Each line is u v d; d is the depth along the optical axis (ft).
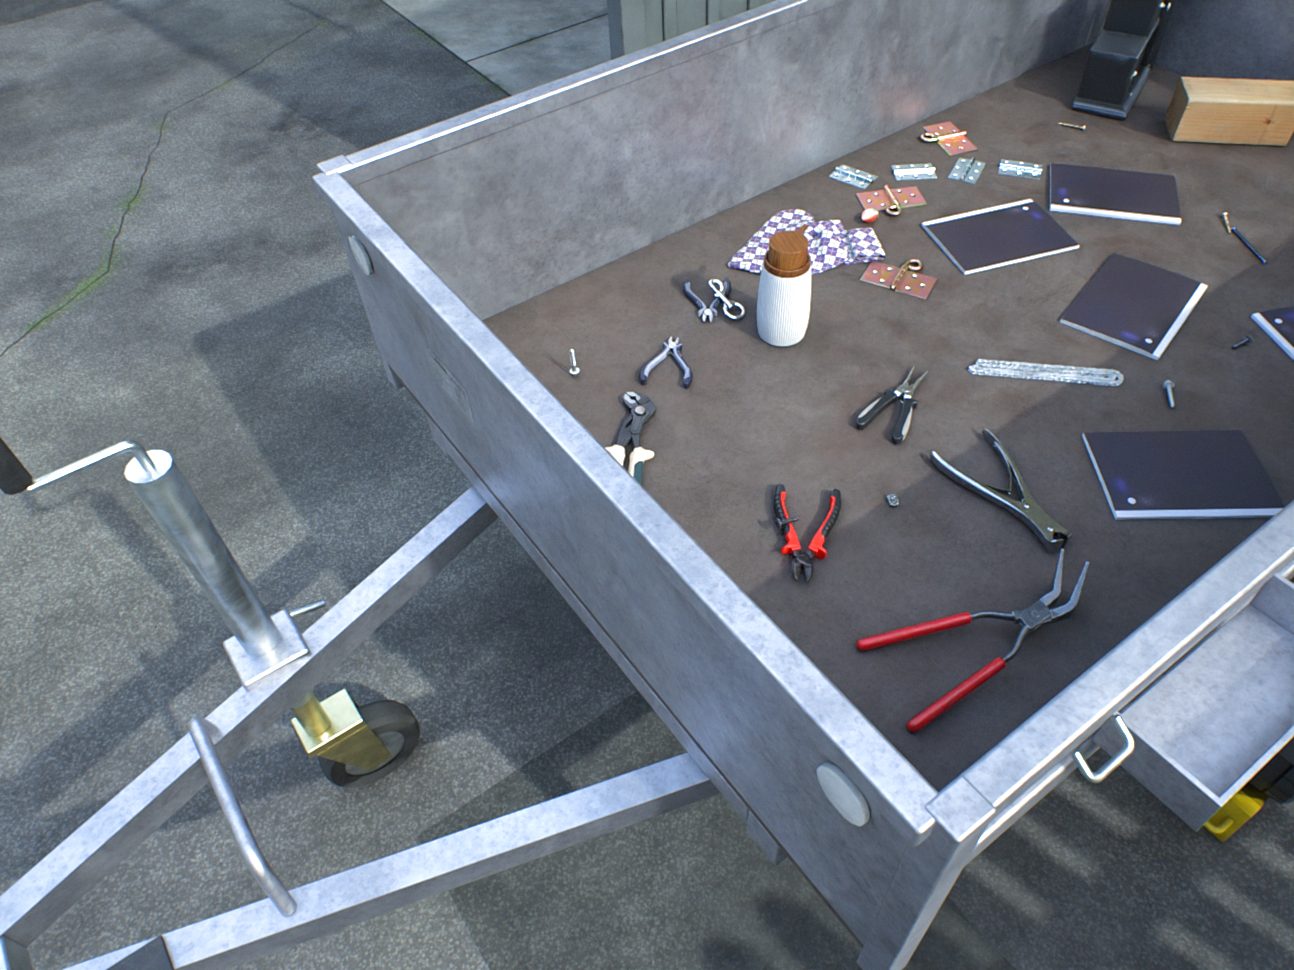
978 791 2.199
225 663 5.681
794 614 3.817
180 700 5.527
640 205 5.310
